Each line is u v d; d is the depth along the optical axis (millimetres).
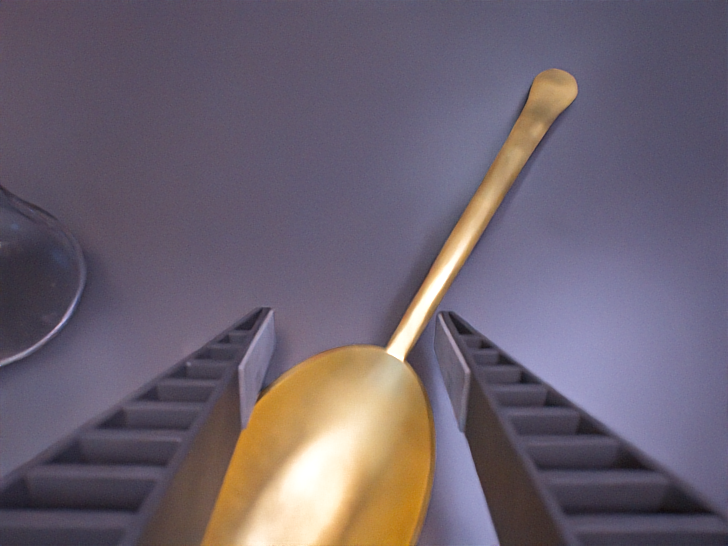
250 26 207
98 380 130
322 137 178
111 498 60
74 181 162
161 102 182
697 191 177
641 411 136
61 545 52
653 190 176
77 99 180
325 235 158
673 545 54
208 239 154
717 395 140
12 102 177
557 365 141
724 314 153
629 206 172
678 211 172
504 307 149
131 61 192
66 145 169
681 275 159
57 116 175
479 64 204
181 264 149
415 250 157
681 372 142
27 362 131
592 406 136
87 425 69
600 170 179
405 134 182
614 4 233
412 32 212
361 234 159
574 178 177
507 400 86
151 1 211
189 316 141
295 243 155
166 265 149
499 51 209
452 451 127
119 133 173
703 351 146
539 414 77
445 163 176
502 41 213
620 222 168
